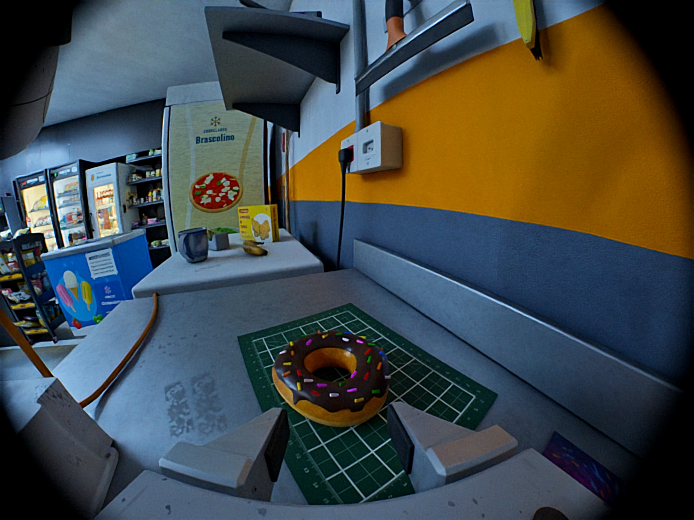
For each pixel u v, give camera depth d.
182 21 0.805
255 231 0.755
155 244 2.416
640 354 0.056
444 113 0.214
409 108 0.267
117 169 1.707
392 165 0.308
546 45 0.076
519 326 0.154
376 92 0.329
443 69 0.188
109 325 0.207
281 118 0.840
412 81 0.243
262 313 0.297
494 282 0.197
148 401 0.119
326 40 0.393
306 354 0.171
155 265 2.796
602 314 0.088
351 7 0.311
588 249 0.100
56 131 1.136
